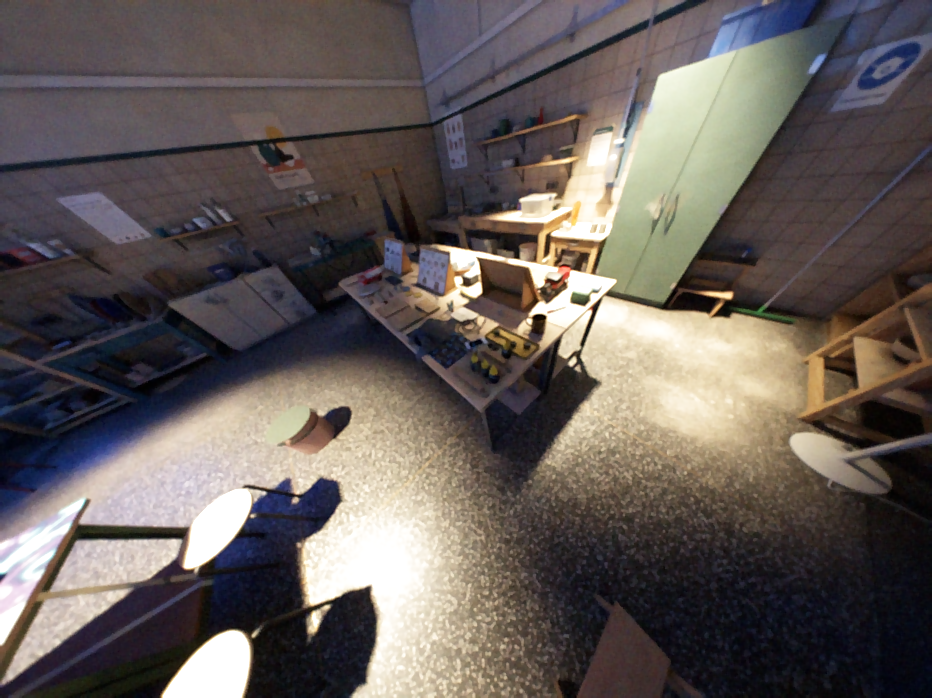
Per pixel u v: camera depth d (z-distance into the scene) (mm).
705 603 864
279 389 2280
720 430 1318
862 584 838
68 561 1360
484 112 2870
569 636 857
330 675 880
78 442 2170
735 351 1721
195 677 658
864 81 1235
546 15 1977
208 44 2043
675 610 863
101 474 1826
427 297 1621
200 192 2395
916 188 1294
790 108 1186
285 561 1182
